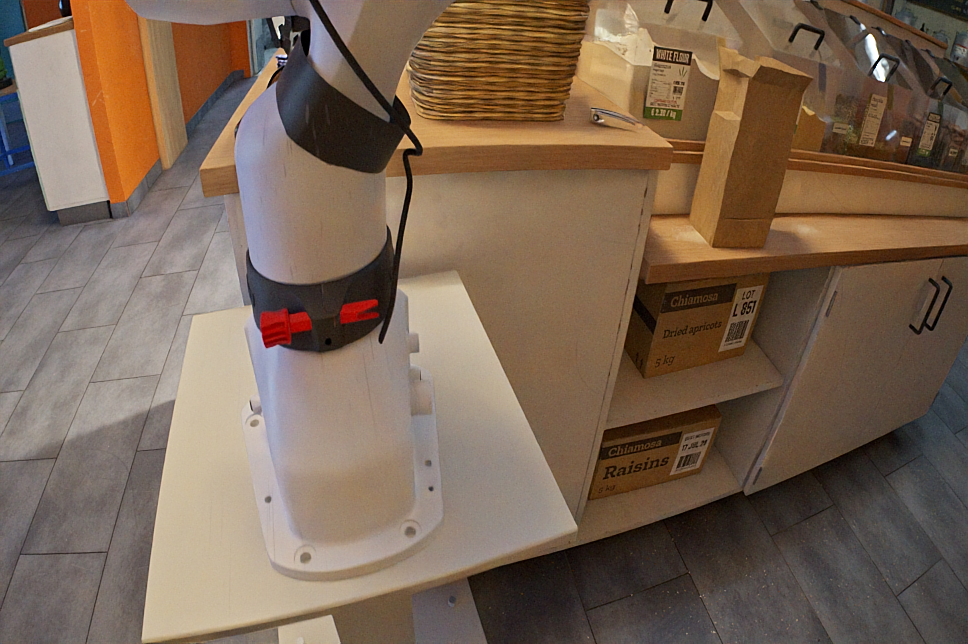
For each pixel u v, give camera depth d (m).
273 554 0.320
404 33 0.273
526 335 0.727
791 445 1.109
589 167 0.598
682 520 1.223
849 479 1.317
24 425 1.226
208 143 3.115
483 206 0.610
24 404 1.287
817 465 1.230
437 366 0.491
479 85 0.586
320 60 0.259
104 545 1.009
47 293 1.748
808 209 0.920
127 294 1.783
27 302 1.690
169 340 1.600
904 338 1.063
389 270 0.363
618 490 1.137
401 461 0.335
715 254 0.740
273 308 0.322
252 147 0.280
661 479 1.162
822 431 1.135
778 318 1.014
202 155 2.943
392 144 0.314
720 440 1.246
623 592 1.075
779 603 1.036
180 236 2.147
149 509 1.109
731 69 0.663
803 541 1.163
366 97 0.282
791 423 1.054
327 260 0.317
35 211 2.338
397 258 0.348
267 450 0.385
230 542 0.330
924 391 1.292
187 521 0.337
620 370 0.995
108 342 1.559
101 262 1.951
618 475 1.104
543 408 0.811
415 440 0.408
